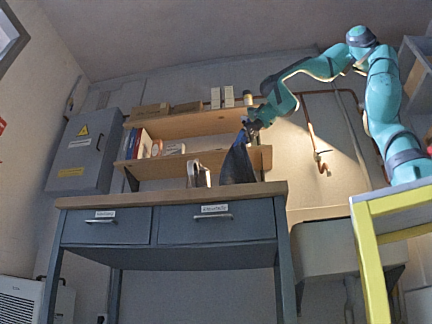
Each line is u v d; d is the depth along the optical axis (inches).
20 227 52.72
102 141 63.66
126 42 74.64
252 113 43.84
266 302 43.64
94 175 58.44
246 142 43.80
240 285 46.10
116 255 36.66
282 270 27.05
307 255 34.24
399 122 27.39
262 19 68.77
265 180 56.32
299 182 54.57
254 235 29.70
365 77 66.80
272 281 45.40
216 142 63.91
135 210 34.19
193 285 47.57
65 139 67.28
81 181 58.30
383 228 25.76
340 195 51.26
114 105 79.05
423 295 30.50
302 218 49.69
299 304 39.02
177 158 53.36
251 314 43.00
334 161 55.47
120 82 82.79
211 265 42.09
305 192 53.16
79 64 80.43
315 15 66.43
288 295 25.55
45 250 56.82
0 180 48.40
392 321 36.82
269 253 34.33
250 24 70.36
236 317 43.18
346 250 33.23
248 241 29.67
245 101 61.00
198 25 70.73
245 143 43.03
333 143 57.83
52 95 67.73
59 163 62.96
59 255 33.12
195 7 65.62
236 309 43.93
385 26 66.44
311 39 73.77
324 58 36.88
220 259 37.36
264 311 42.87
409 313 33.86
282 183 31.33
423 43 47.53
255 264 41.93
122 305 47.45
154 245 31.40
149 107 63.80
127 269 49.22
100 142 63.63
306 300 42.42
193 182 37.73
